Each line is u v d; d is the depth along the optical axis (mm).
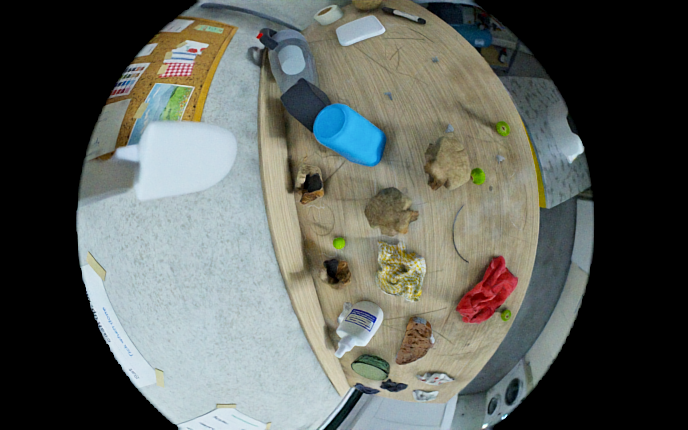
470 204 144
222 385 94
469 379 116
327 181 261
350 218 250
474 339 137
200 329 121
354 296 276
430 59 105
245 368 153
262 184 260
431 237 183
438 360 181
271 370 194
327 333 346
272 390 169
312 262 321
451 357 163
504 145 91
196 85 105
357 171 227
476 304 135
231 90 181
